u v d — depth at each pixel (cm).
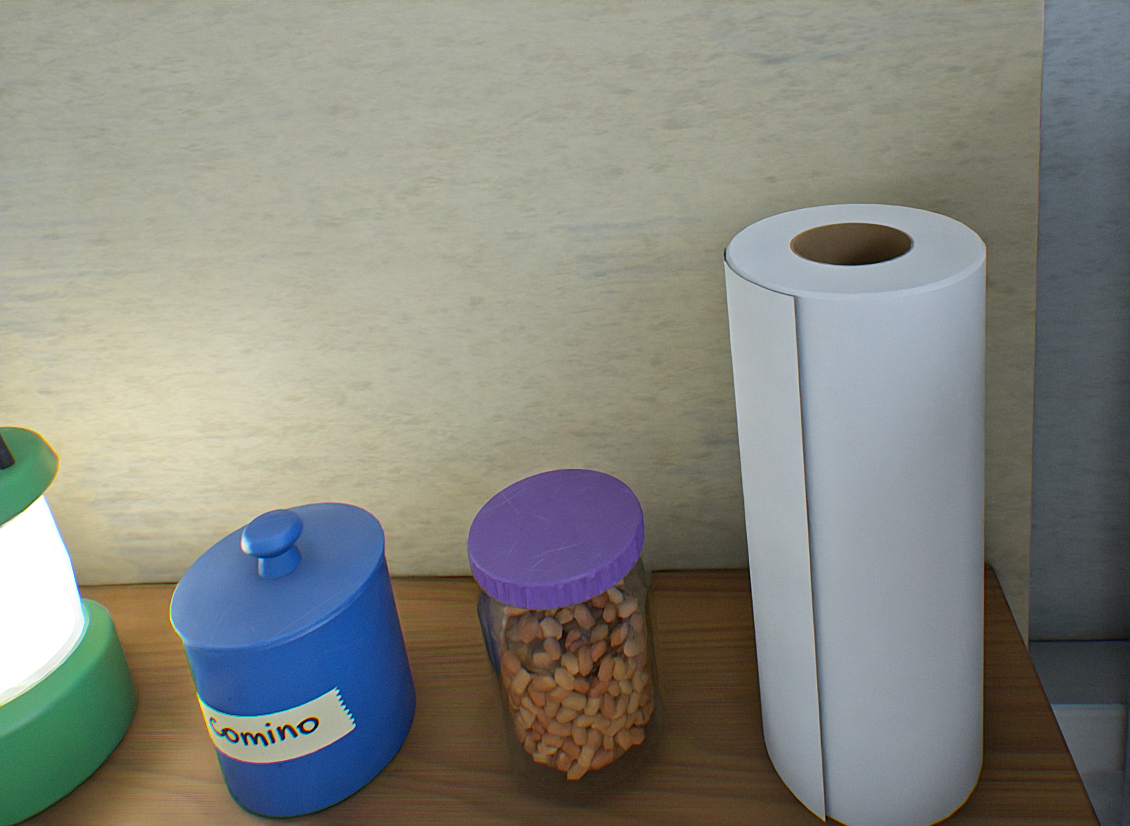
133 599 50.1
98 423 48.6
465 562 49.2
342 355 46.0
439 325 44.9
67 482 49.9
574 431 46.1
